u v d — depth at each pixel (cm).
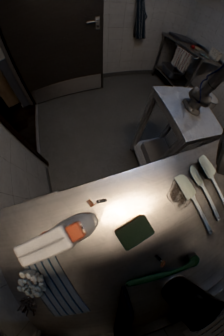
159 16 84.9
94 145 142.5
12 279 26.3
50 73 122.1
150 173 40.8
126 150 142.4
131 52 145.7
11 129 67.0
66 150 139.2
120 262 32.2
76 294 27.4
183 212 37.3
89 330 21.6
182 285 24.0
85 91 169.3
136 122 154.9
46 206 36.1
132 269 31.5
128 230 32.4
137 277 30.6
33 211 35.2
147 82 183.7
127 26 101.6
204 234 35.0
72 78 141.2
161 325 20.0
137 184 39.6
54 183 127.6
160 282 29.9
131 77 185.5
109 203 37.5
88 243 33.6
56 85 142.7
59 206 36.4
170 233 35.2
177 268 28.8
